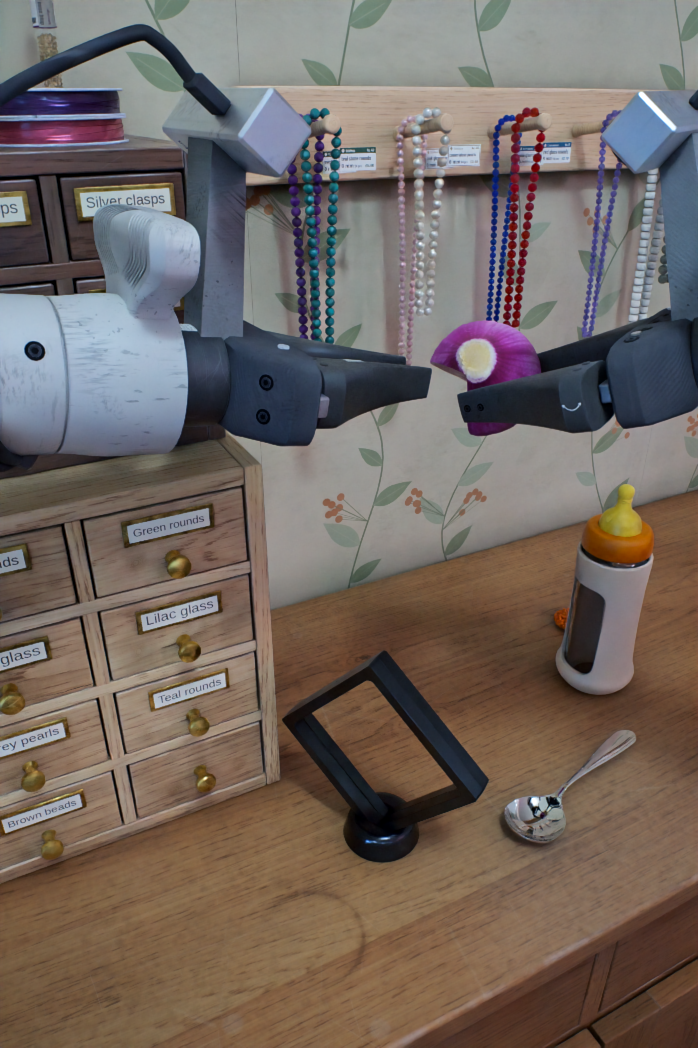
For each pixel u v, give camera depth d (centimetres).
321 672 73.8
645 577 65.2
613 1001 65.0
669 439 101.6
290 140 32.3
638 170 35.6
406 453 82.8
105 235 36.2
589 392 39.0
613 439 96.6
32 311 32.6
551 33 70.0
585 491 98.3
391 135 65.5
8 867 53.5
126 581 48.3
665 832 57.6
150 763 55.4
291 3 59.3
